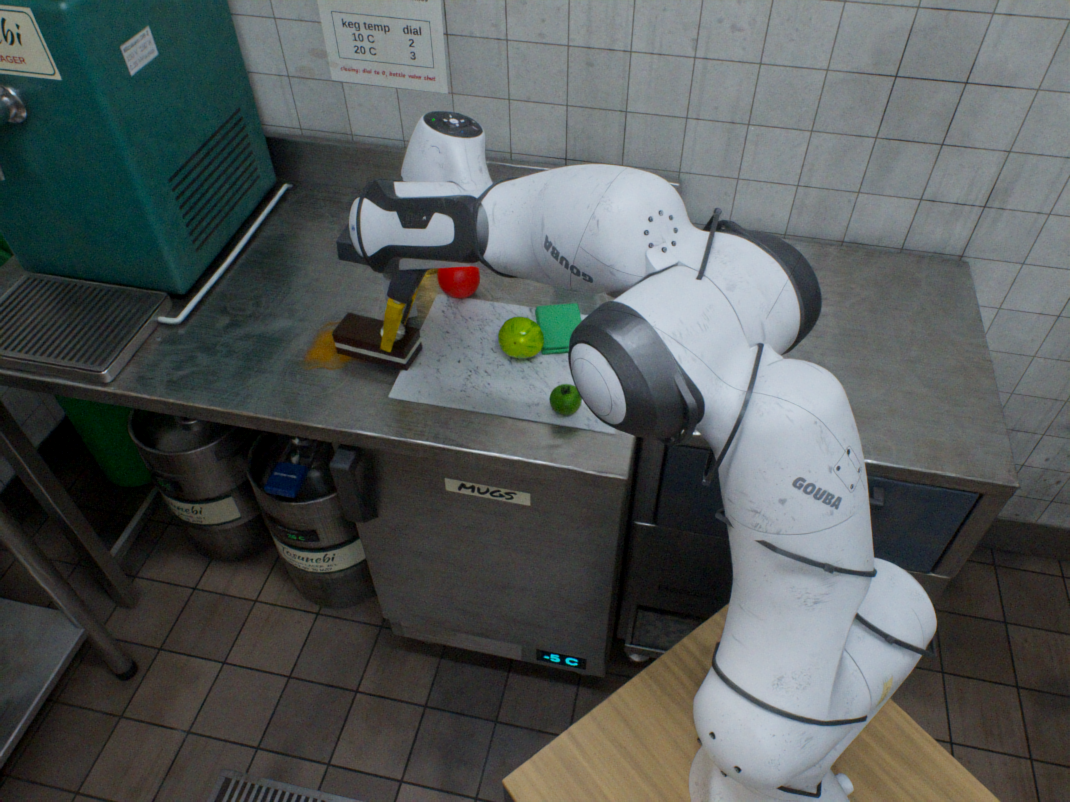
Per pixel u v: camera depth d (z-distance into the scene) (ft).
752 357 1.980
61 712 5.468
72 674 5.649
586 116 4.493
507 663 5.710
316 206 4.952
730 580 4.523
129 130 3.670
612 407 1.962
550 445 3.659
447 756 5.275
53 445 6.694
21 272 4.505
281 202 4.980
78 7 3.275
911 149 4.243
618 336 1.902
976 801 3.156
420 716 5.453
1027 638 5.847
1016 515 6.053
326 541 5.358
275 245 4.680
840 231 4.671
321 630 5.878
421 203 2.581
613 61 4.241
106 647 5.309
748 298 1.996
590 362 1.952
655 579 4.677
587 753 3.277
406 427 3.731
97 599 6.046
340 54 4.527
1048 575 6.201
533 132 4.631
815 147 4.344
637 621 5.119
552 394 3.717
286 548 5.492
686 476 3.946
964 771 3.233
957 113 4.064
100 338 4.015
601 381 1.939
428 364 4.003
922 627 2.350
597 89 4.368
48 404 6.588
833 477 1.893
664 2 3.978
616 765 3.245
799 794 2.616
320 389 3.896
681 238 2.112
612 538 4.017
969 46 3.833
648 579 4.693
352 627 5.895
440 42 4.355
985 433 3.713
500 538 4.233
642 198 2.052
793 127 4.291
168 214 4.033
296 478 5.002
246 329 4.187
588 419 3.757
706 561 4.439
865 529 2.020
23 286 4.290
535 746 5.320
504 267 2.452
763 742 2.102
